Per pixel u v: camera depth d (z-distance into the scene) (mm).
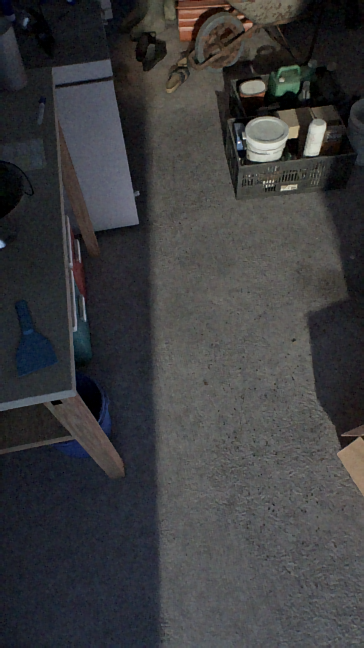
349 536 1498
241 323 1958
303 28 3240
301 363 1841
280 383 1798
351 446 1488
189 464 1646
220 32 2896
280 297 2021
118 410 1773
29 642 1392
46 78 1438
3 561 1512
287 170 2460
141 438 1707
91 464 1665
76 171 1923
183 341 1924
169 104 2848
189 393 1795
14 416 1176
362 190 2353
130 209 2167
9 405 862
